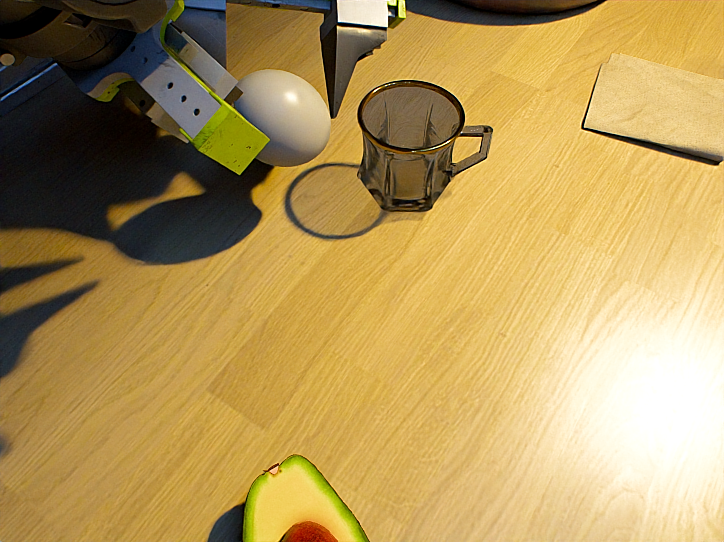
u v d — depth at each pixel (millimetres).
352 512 351
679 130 531
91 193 497
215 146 247
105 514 350
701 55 608
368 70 592
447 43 619
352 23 406
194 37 373
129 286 443
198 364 407
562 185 503
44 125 545
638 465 368
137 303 435
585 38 624
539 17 646
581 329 423
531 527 347
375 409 388
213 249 463
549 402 391
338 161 519
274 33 628
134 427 381
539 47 615
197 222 479
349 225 478
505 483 361
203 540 342
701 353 412
